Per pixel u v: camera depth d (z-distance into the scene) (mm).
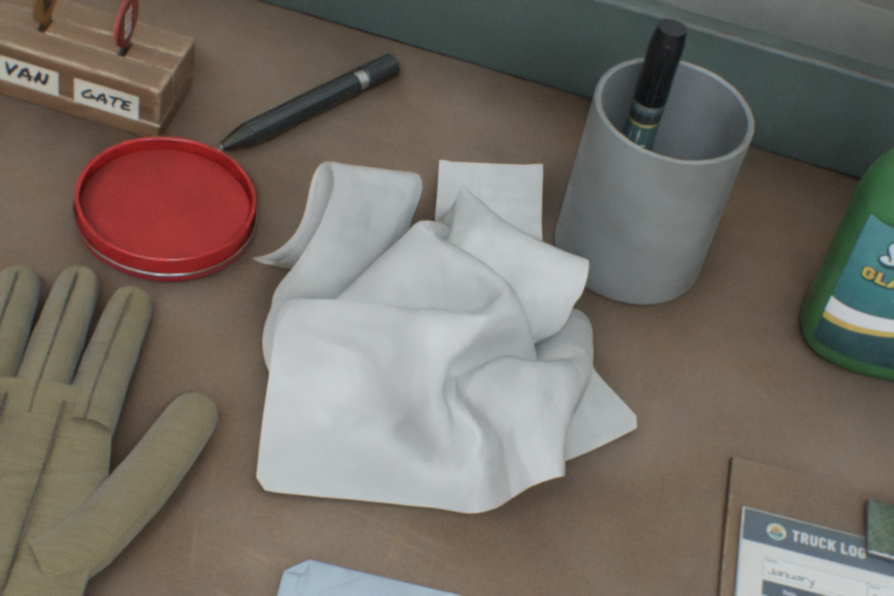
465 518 752
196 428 739
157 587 703
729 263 895
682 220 818
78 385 742
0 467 702
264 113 899
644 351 840
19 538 677
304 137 911
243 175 860
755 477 790
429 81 961
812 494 789
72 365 755
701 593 744
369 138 919
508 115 951
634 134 839
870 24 928
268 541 727
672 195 804
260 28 970
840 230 818
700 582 748
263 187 879
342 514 743
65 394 734
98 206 836
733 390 831
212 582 709
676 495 780
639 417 810
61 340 757
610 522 763
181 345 796
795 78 923
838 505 786
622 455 792
